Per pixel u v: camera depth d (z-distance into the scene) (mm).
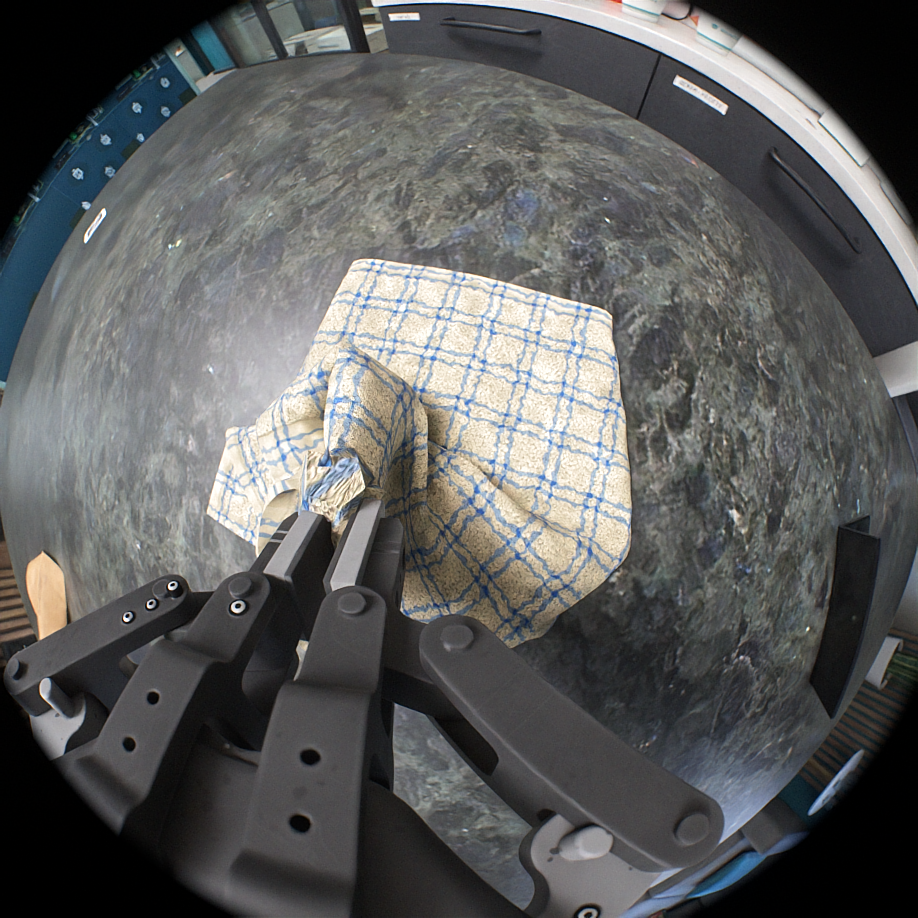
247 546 188
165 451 198
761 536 171
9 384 262
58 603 187
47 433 219
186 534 192
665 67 149
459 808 167
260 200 211
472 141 203
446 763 172
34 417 228
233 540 189
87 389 213
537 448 173
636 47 141
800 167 139
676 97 187
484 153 201
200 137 242
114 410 206
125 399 205
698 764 157
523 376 179
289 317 198
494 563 150
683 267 186
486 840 162
